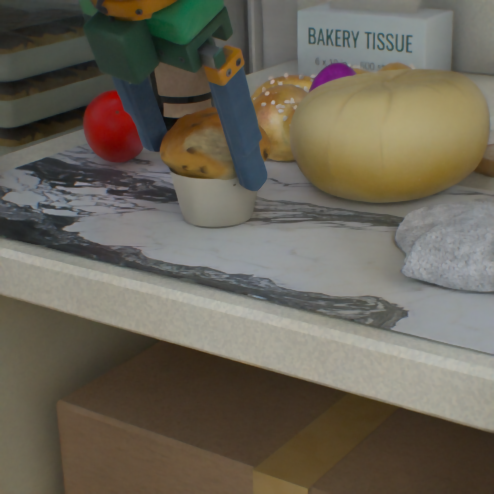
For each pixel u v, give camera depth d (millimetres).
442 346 564
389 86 743
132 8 603
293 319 601
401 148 711
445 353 556
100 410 927
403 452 848
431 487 801
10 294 727
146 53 626
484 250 608
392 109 713
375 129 712
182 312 642
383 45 1130
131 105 722
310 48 1181
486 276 606
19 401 985
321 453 850
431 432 874
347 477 818
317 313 608
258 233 726
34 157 927
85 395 953
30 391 994
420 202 774
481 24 1155
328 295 625
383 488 802
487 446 851
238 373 981
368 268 662
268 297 626
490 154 840
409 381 564
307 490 805
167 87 971
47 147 956
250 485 838
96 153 879
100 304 680
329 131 727
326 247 697
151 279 663
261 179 709
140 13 605
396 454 845
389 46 1126
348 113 721
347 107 724
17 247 723
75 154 924
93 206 792
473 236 616
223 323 626
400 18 1110
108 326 1069
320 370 596
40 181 854
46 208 791
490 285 607
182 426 897
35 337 987
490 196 781
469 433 871
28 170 884
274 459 844
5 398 969
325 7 1187
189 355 1019
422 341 570
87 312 689
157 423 903
